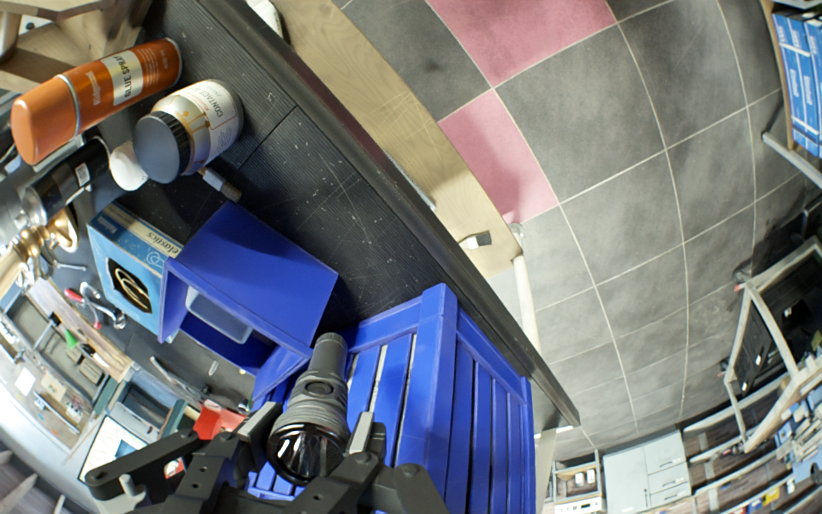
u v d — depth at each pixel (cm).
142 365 90.6
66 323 92.4
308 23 69.5
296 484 12.7
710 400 201.5
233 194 35.9
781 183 74.9
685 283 124.9
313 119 29.8
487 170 110.4
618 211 110.1
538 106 92.1
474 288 41.4
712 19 50.6
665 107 79.4
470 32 80.6
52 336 334.8
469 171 93.2
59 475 236.3
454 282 41.5
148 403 460.4
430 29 81.8
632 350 162.7
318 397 15.6
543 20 73.3
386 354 39.5
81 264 56.4
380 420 32.1
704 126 77.8
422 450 25.2
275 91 28.0
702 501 173.3
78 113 15.1
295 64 27.5
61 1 9.3
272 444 12.3
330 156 32.3
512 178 110.7
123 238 38.2
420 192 98.1
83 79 14.4
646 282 129.3
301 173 34.0
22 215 20.8
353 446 11.8
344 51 74.5
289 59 27.0
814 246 67.8
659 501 186.1
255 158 33.3
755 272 109.0
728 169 83.8
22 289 269.8
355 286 44.2
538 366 51.2
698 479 195.0
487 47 82.8
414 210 35.3
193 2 21.2
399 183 34.9
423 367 32.5
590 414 220.2
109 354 94.7
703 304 131.0
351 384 39.7
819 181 38.6
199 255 30.6
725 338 145.5
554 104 90.4
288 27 70.3
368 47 73.2
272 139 31.6
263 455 12.6
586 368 178.5
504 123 98.3
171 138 21.5
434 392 29.6
